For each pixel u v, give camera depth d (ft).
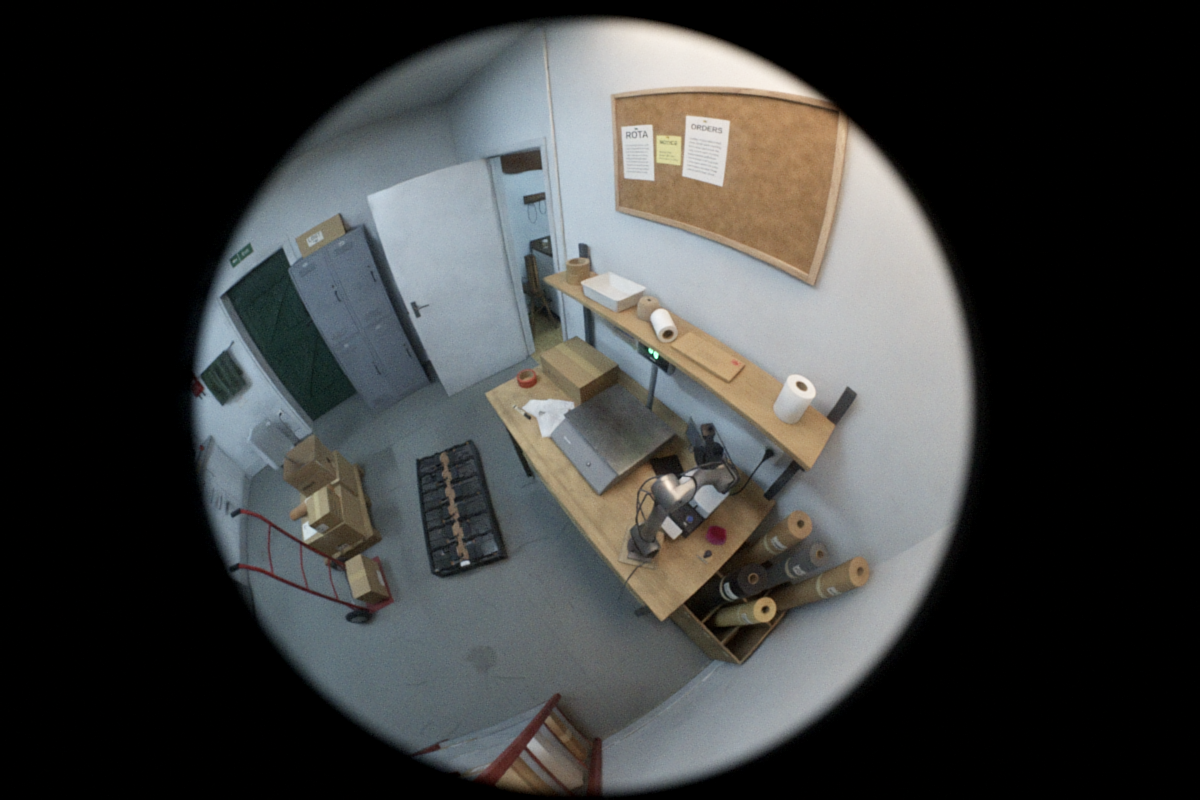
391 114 4.333
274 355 6.594
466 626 4.874
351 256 5.718
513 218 9.301
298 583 4.873
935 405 1.273
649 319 3.345
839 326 1.931
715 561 3.102
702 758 1.407
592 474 3.851
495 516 6.620
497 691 3.927
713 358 2.852
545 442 4.444
